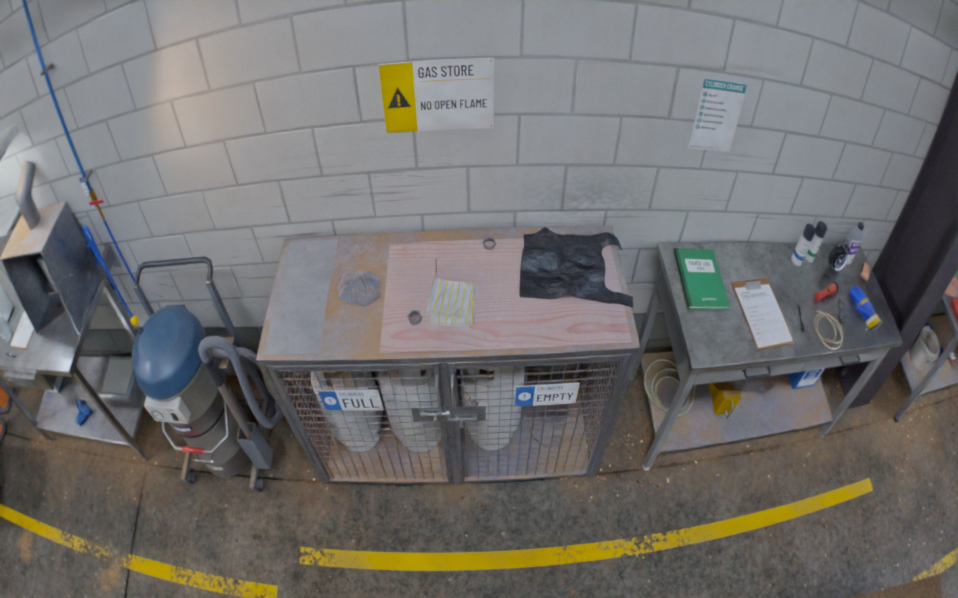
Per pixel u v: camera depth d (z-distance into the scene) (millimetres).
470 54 1735
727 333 2054
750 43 1673
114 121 1721
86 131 1719
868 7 1475
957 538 2112
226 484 2583
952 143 1777
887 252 2428
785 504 2487
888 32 1530
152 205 2054
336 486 2622
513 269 2110
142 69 1594
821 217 2279
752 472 2620
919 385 2453
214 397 2209
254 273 2402
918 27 1473
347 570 2365
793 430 2568
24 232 1794
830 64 1690
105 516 2364
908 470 2484
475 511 2564
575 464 2699
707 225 2313
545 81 1818
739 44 1681
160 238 2195
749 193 2180
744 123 1924
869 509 2385
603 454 2734
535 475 2627
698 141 1991
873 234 2359
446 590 2328
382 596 2299
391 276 2091
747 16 1598
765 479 2588
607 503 2575
